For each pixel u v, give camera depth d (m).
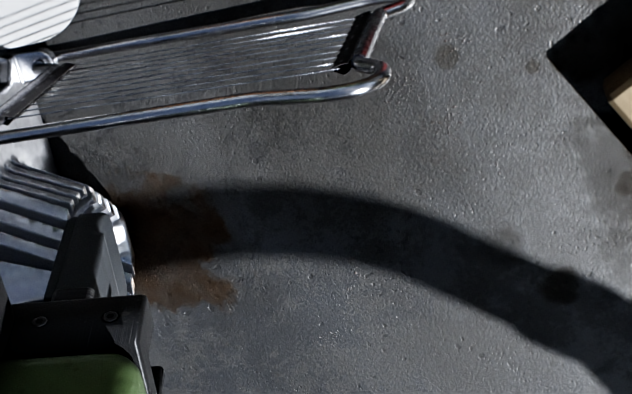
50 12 0.279
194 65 0.299
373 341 0.340
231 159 0.314
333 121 0.299
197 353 0.361
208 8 0.289
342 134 0.301
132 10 0.294
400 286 0.326
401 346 0.339
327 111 0.298
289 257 0.329
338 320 0.339
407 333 0.335
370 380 0.350
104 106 0.314
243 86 0.300
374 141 0.300
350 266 0.326
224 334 0.353
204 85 0.302
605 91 0.265
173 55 0.299
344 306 0.335
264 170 0.314
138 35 0.298
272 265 0.333
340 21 0.282
